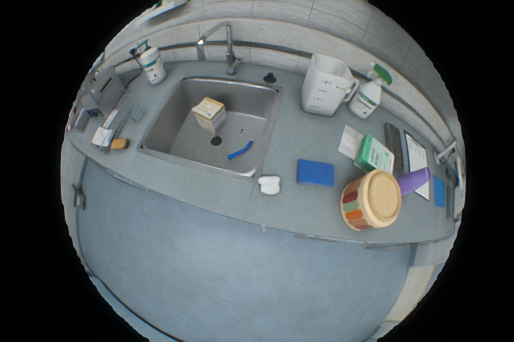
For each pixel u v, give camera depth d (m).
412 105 0.462
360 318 0.968
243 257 1.199
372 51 0.378
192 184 0.449
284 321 1.007
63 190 0.507
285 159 0.491
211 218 1.278
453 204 0.503
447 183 0.548
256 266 1.182
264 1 0.304
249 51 0.567
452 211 0.482
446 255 0.370
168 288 1.026
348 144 0.527
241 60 0.530
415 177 0.376
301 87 0.597
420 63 0.237
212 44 0.539
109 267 0.932
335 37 0.377
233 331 0.933
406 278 1.100
